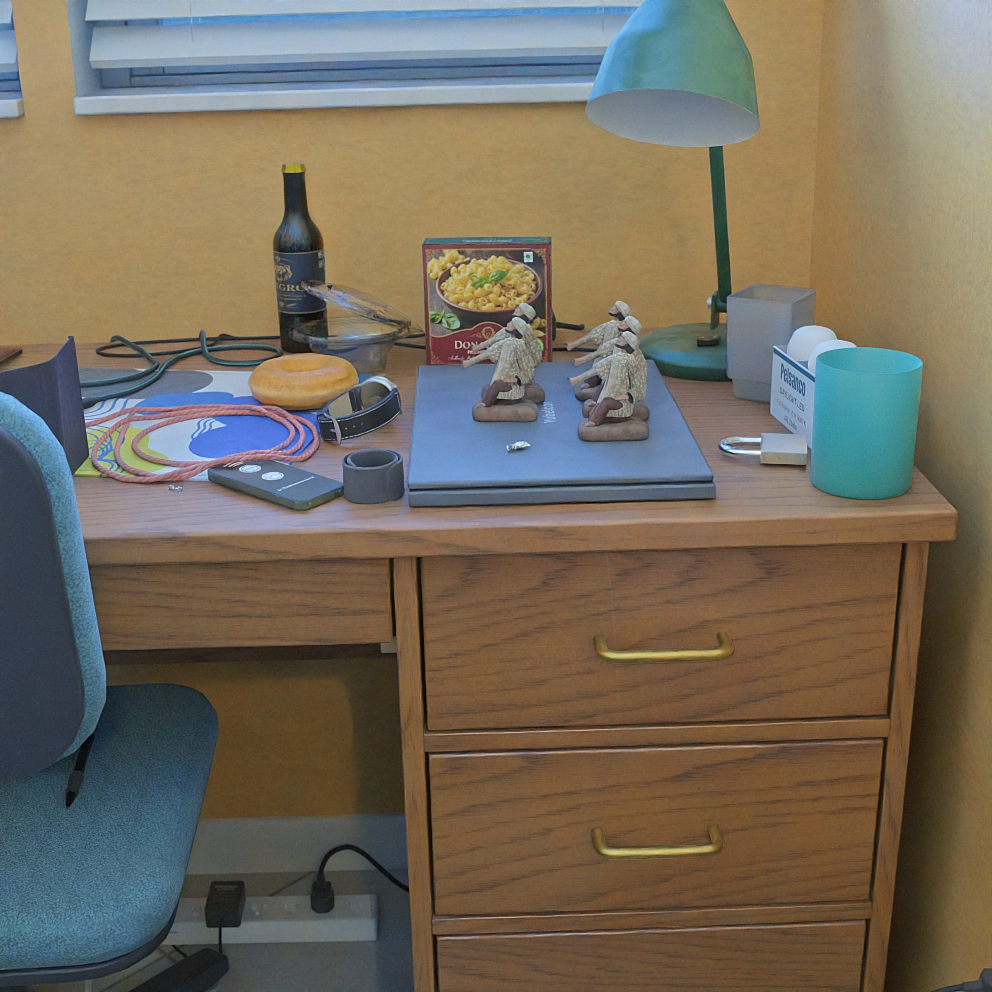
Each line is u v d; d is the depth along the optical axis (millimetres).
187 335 1631
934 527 1037
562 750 1114
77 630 915
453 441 1142
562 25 1568
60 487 883
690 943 1180
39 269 1600
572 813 1132
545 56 1646
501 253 1391
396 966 1692
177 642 1071
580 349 1492
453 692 1092
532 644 1079
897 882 1340
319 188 1576
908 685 1099
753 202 1593
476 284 1403
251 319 1626
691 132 1235
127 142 1553
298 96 1519
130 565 1049
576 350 1493
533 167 1574
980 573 1102
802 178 1584
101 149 1555
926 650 1240
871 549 1058
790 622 1078
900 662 1092
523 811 1131
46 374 1076
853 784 1130
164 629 1067
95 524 1044
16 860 1115
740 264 1617
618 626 1075
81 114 1521
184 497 1095
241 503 1080
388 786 1847
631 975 1190
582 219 1595
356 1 1542
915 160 1230
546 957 1182
